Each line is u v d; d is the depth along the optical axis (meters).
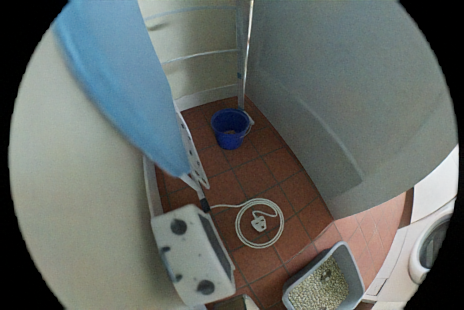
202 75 0.649
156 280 0.187
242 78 0.588
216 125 0.604
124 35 0.066
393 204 0.428
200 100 0.770
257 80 0.672
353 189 0.325
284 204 0.489
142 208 0.324
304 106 0.451
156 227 0.225
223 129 0.667
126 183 0.287
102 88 0.053
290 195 0.510
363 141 0.261
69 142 0.101
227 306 0.232
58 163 0.069
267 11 0.339
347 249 0.286
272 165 0.584
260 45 0.512
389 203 0.439
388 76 0.113
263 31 0.441
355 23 0.106
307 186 0.531
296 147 0.583
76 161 0.116
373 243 0.331
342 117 0.311
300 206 0.483
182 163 0.178
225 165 0.575
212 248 0.222
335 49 0.220
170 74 0.554
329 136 0.385
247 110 0.783
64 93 0.073
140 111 0.091
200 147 0.621
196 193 0.502
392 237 0.300
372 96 0.187
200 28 0.417
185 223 0.233
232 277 0.235
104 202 0.169
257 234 0.427
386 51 0.079
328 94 0.329
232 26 0.460
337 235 0.400
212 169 0.562
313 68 0.333
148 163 0.487
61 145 0.079
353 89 0.236
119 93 0.065
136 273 0.147
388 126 0.167
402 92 0.092
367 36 0.103
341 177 0.373
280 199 0.501
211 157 0.594
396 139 0.151
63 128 0.084
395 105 0.127
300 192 0.517
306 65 0.353
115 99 0.067
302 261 0.359
